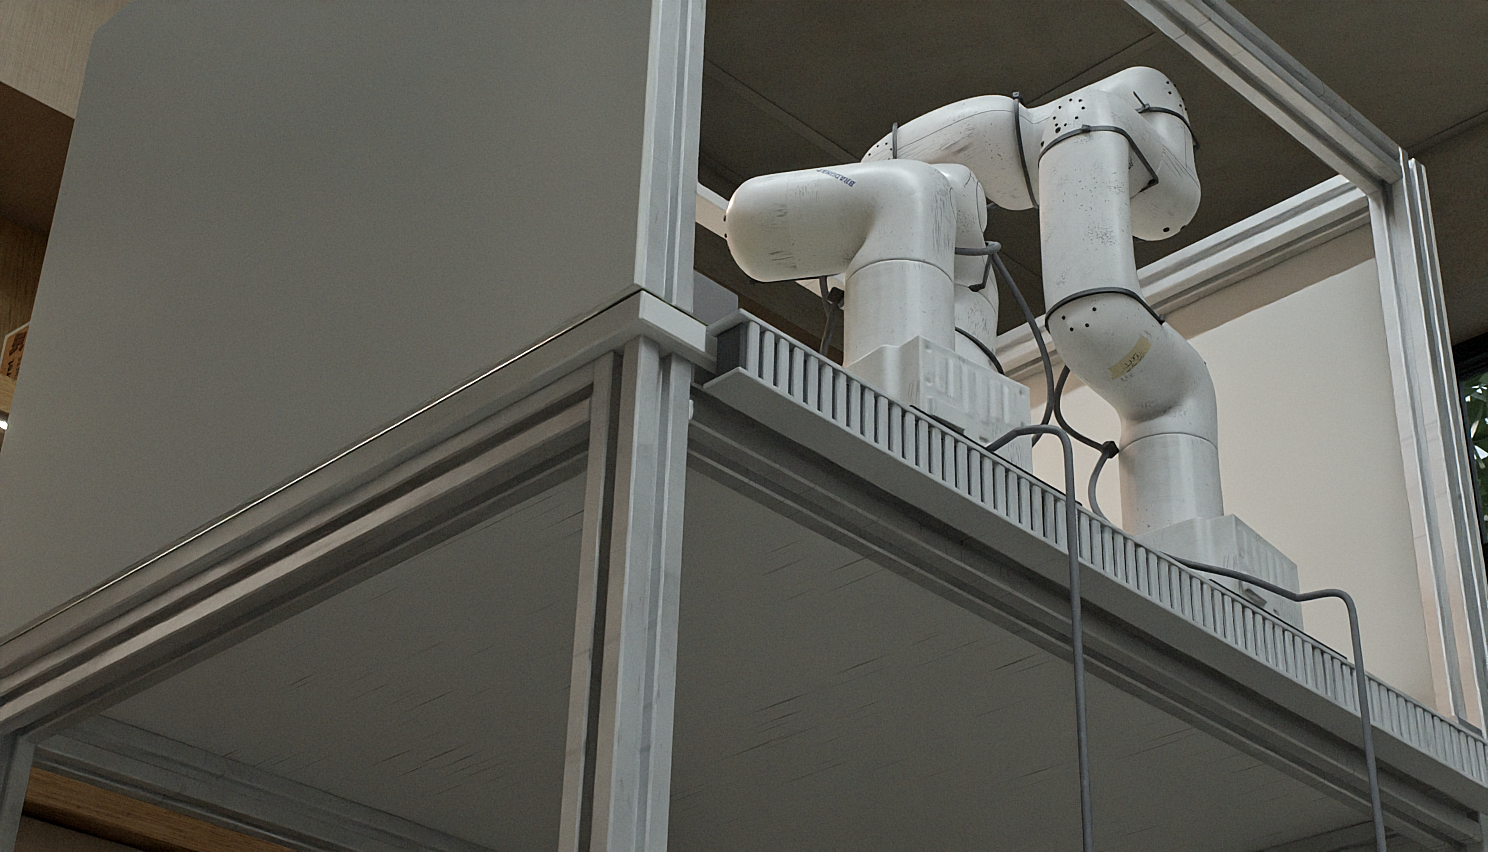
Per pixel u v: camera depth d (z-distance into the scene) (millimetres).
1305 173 4042
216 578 1590
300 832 1931
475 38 1587
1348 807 1921
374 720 1830
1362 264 2248
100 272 1906
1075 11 3695
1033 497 1497
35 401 1899
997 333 4508
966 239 1879
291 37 1812
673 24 1441
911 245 1650
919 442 1425
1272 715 1696
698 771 1902
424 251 1523
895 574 1585
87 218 1972
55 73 2791
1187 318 2387
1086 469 2408
